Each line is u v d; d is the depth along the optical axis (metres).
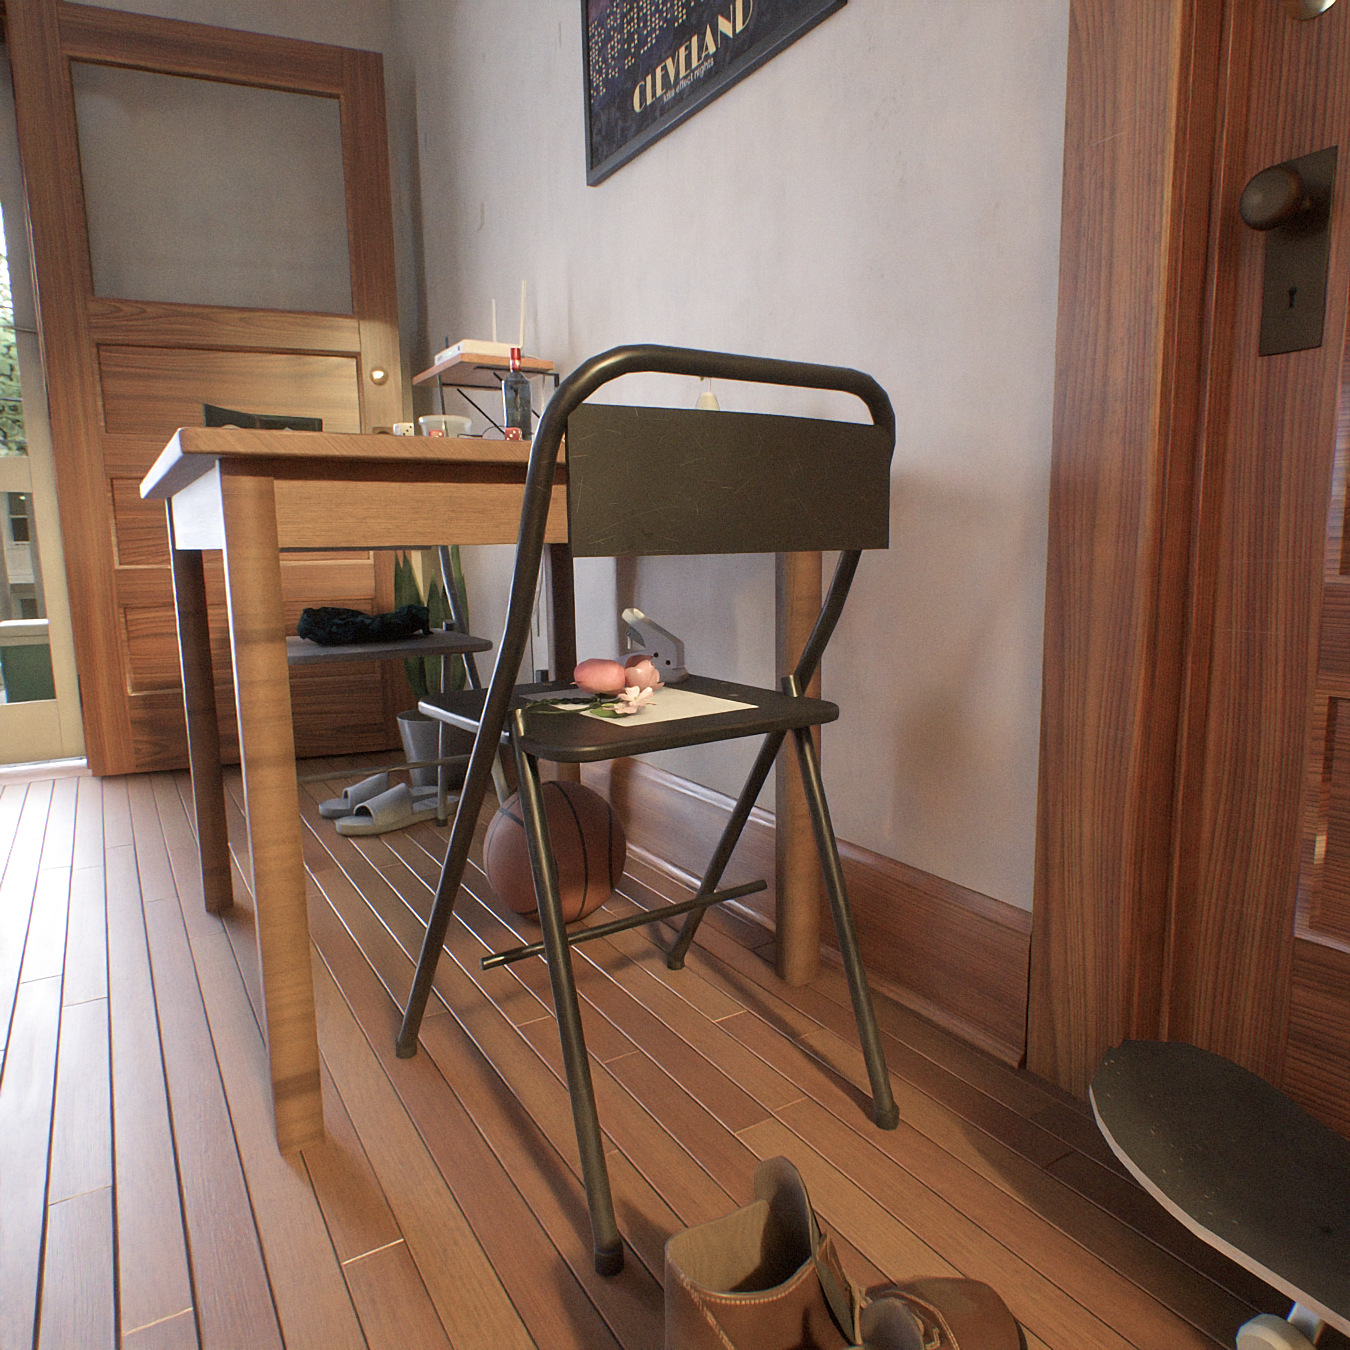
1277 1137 0.816
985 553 1.130
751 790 1.188
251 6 2.667
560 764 1.976
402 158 2.887
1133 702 0.964
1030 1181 0.928
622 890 1.719
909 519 1.230
